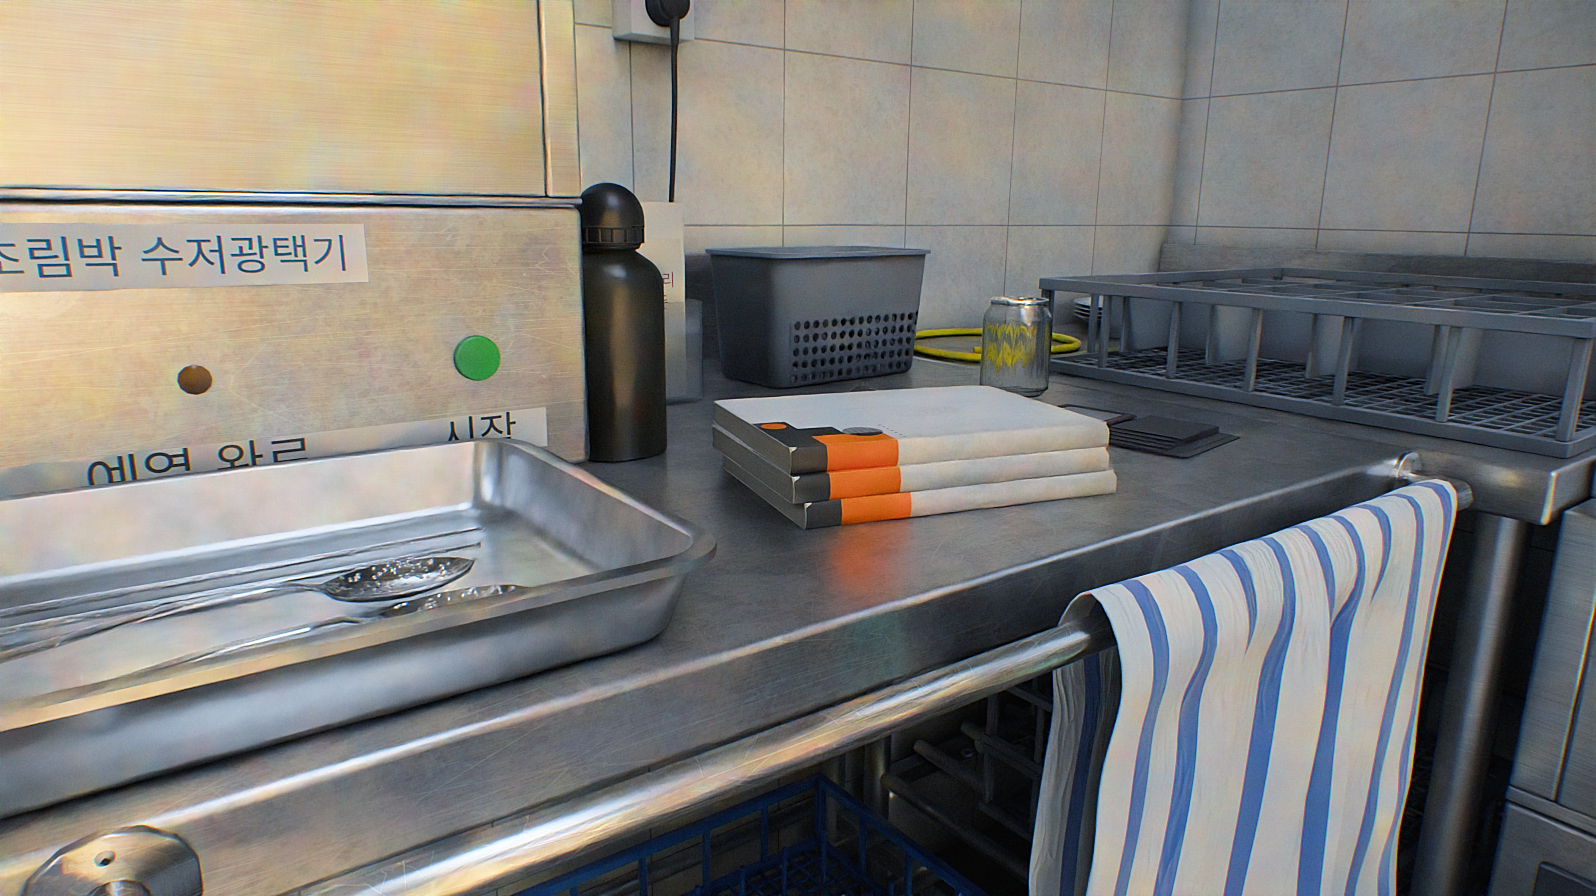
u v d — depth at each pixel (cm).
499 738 34.4
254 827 30.1
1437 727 144.3
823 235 125.4
